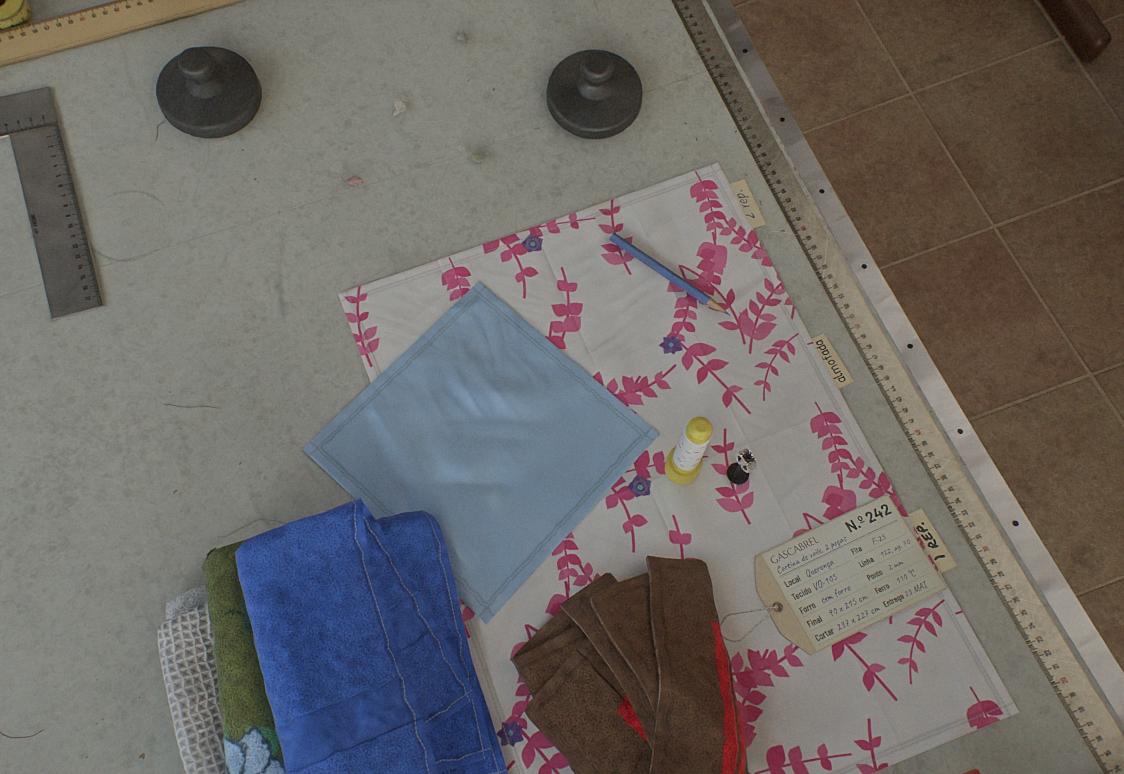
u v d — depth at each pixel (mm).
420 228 921
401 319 888
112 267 902
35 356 872
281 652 729
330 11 1001
